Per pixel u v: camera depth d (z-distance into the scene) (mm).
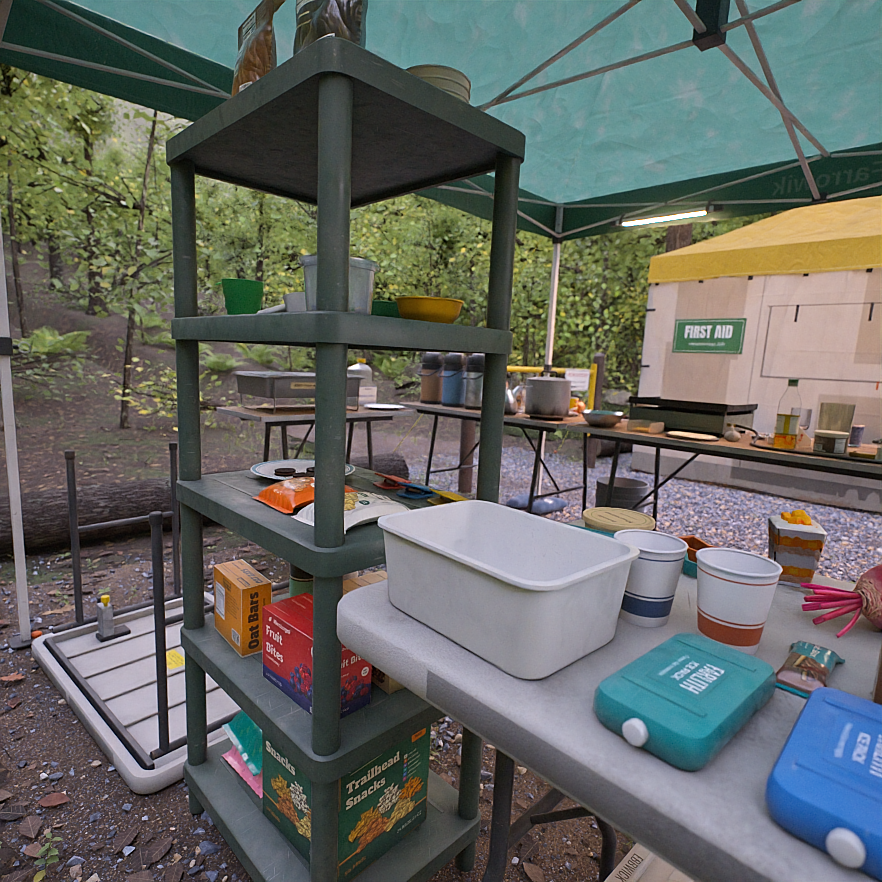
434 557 566
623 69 2673
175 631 2002
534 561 677
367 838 984
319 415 743
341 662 888
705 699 434
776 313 4642
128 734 1411
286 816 1039
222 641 1128
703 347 5072
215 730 1447
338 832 928
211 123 884
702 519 3950
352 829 952
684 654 501
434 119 788
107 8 1825
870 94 2328
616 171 3263
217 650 1094
